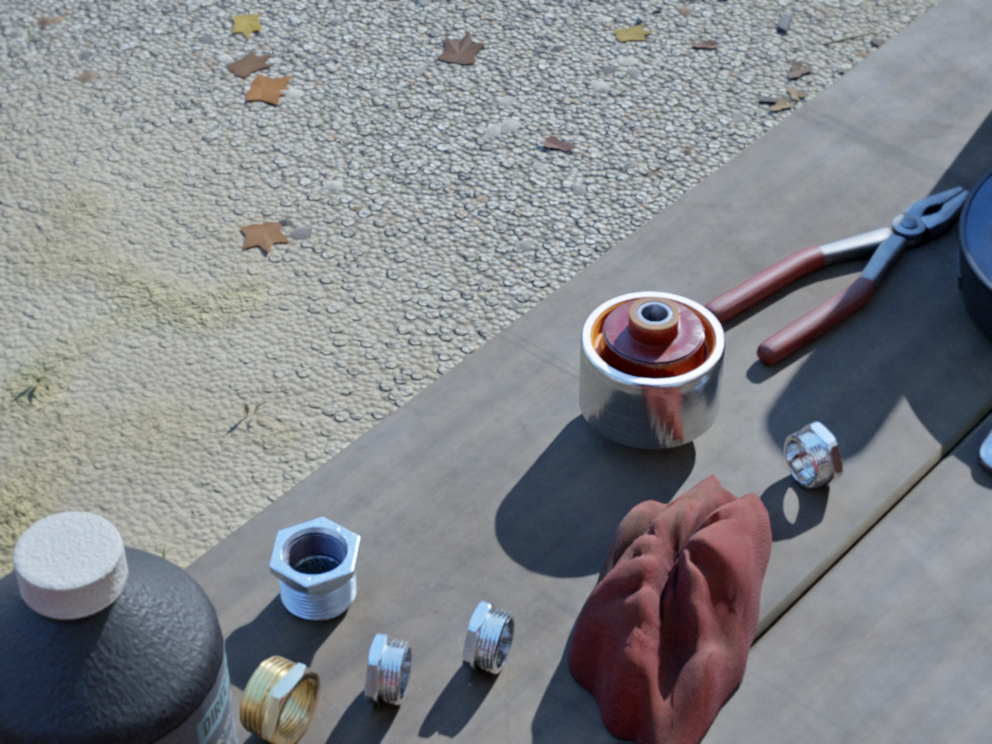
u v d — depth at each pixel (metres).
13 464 2.239
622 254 1.093
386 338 2.389
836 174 1.144
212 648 0.686
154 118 2.712
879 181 1.140
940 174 1.144
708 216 1.117
